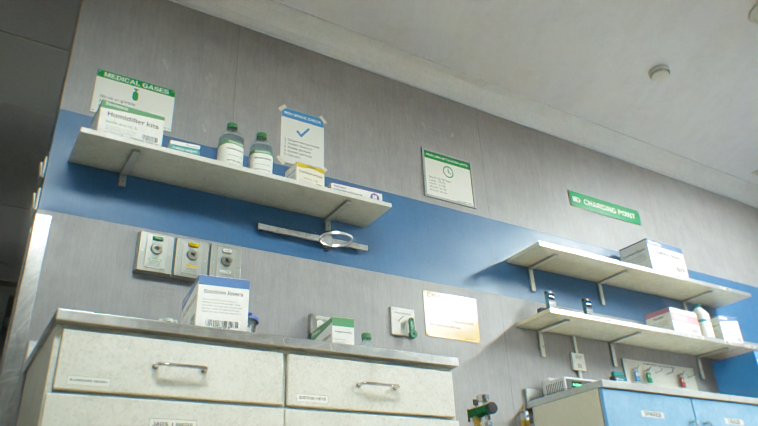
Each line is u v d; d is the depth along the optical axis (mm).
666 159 4639
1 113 3858
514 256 3423
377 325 2889
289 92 3170
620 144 4428
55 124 2544
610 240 4014
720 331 3976
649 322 3779
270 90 3115
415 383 2207
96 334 1752
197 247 2555
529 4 3313
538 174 3911
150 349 1808
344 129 3257
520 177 3813
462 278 3260
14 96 3719
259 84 3095
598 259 3486
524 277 3491
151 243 2472
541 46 3589
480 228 3470
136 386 1751
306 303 2751
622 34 3538
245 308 2037
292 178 2811
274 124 3045
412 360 2223
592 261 3508
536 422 3059
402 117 3506
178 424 1767
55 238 2337
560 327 3353
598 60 3714
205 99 2904
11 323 2227
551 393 3142
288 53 3270
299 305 2730
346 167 3164
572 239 3829
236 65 3070
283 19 3278
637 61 3738
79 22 2737
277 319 2653
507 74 3781
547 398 3035
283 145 3021
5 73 3550
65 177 2443
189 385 1823
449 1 3268
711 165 4793
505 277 3418
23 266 2336
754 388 3744
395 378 2175
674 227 4444
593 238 3935
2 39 3330
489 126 3856
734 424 3172
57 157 2458
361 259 2989
